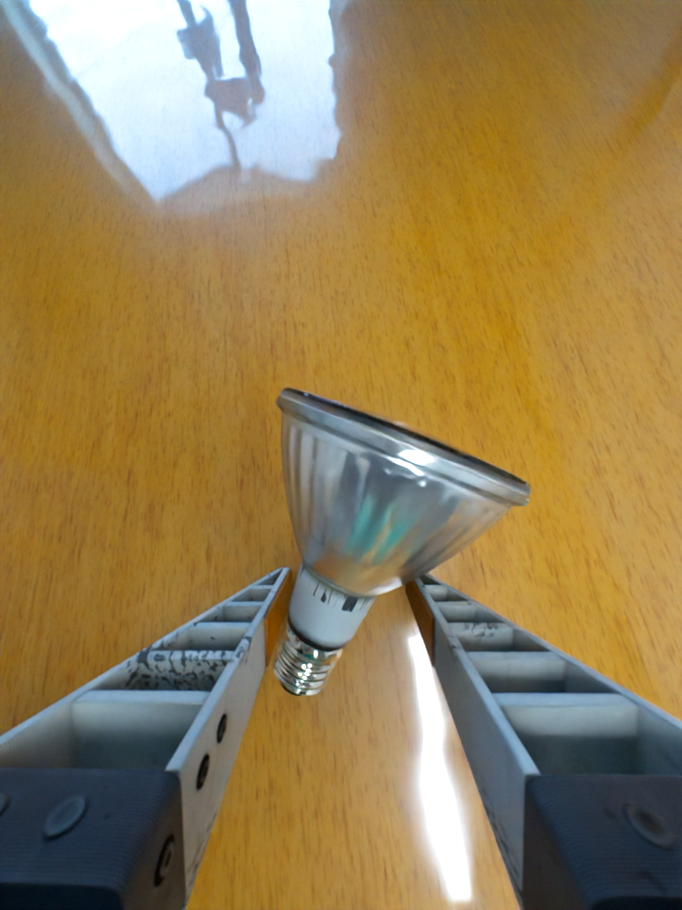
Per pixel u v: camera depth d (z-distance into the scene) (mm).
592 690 65
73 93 277
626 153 226
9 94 281
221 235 217
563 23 279
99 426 176
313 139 245
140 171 242
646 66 256
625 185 216
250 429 172
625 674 131
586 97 247
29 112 271
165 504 161
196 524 157
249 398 178
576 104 245
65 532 159
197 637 86
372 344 185
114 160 247
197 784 51
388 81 264
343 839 119
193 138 251
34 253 219
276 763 127
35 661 141
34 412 181
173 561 152
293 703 133
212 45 292
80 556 155
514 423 167
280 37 292
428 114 248
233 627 86
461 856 116
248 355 187
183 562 152
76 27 312
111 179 240
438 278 198
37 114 270
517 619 139
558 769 58
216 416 175
